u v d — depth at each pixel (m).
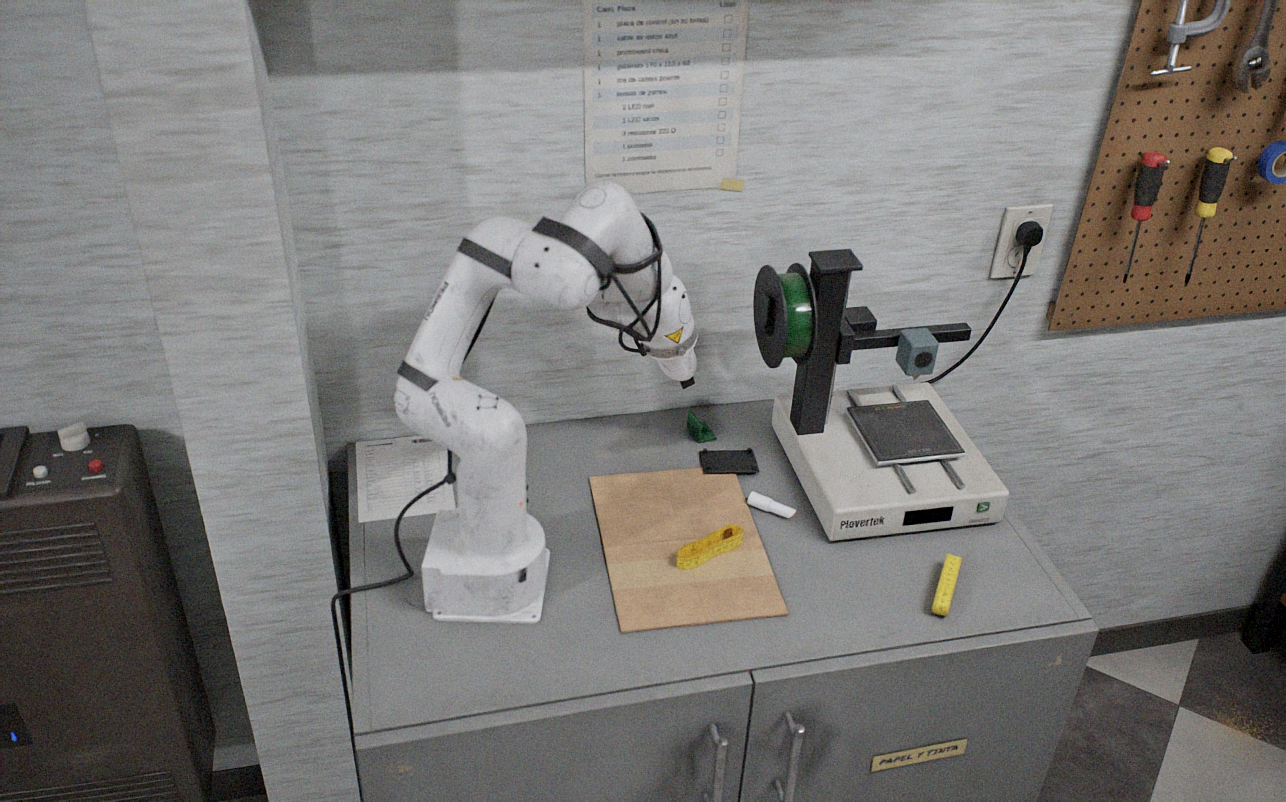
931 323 1.819
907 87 1.575
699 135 1.539
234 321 1.369
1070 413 2.007
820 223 1.664
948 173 1.669
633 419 1.759
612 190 1.324
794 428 1.651
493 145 1.480
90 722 1.643
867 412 1.665
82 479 1.451
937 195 1.686
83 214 1.407
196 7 1.166
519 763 1.327
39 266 1.430
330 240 1.501
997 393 1.939
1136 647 2.436
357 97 1.406
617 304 1.522
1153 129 1.686
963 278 1.784
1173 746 2.234
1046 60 1.604
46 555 1.467
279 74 1.369
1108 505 2.168
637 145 1.525
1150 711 2.303
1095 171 1.704
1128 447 2.090
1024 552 1.555
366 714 1.283
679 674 1.349
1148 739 2.246
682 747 1.383
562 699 1.313
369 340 1.597
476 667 1.344
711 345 1.741
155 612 1.566
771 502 1.586
